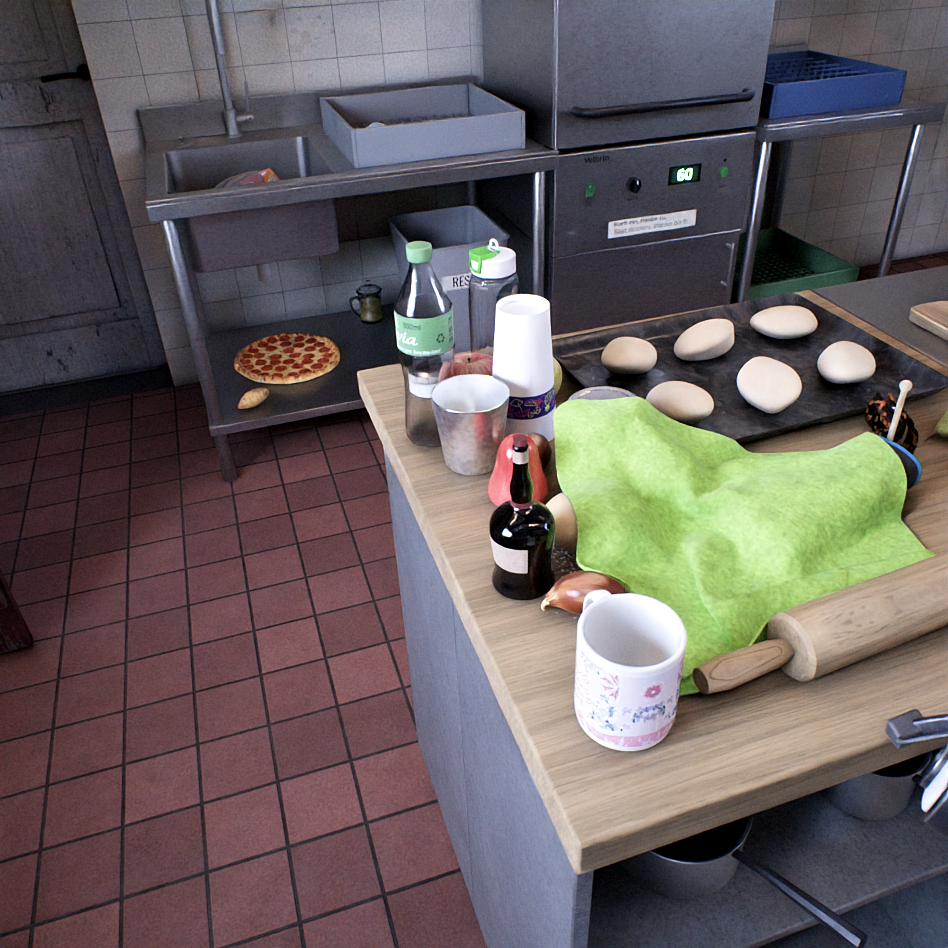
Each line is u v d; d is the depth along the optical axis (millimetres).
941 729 590
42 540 2363
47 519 2445
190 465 2655
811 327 1204
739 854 939
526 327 944
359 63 2711
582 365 1185
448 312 942
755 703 690
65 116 2684
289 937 1428
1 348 3002
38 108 2649
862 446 910
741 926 950
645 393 1113
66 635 2048
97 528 2401
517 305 985
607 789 629
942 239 3896
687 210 2582
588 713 651
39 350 3048
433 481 969
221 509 2455
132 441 2788
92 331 3072
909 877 989
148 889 1507
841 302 1341
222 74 2541
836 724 669
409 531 1173
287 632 2031
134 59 2509
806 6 3084
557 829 637
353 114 2652
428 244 914
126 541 2346
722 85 2400
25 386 3101
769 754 649
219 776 1700
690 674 709
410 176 2217
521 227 2728
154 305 2917
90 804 1656
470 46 2791
